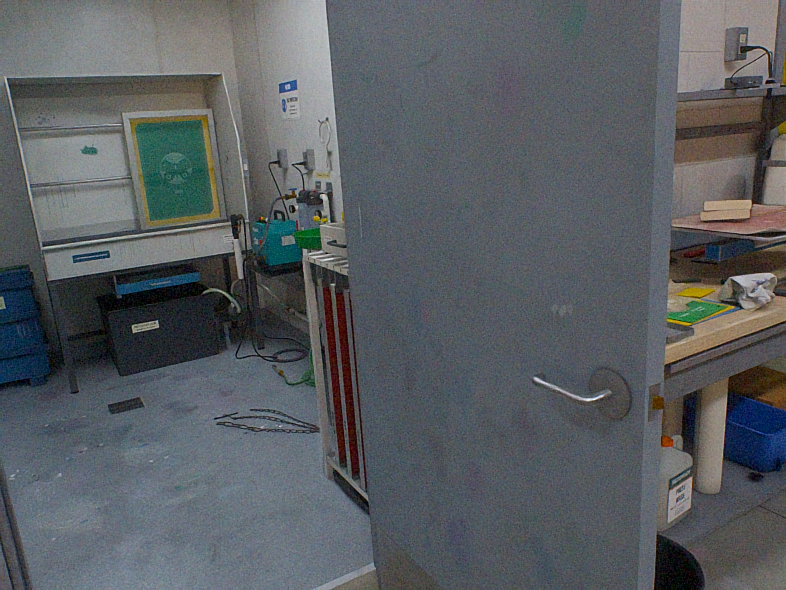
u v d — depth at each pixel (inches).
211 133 173.25
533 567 51.20
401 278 60.32
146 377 158.71
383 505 73.62
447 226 52.37
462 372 54.56
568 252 41.45
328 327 96.10
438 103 50.26
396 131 56.21
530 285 45.16
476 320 51.43
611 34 35.55
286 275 153.36
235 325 194.02
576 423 43.84
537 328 45.39
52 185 158.57
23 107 155.08
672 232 96.43
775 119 100.54
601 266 39.32
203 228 158.45
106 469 115.14
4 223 160.19
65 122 160.20
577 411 43.53
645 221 35.98
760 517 89.76
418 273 57.57
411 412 63.65
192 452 119.25
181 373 159.82
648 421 38.95
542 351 45.40
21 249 163.16
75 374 164.12
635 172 35.93
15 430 133.68
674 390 62.17
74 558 90.88
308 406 135.75
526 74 41.62
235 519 97.55
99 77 149.22
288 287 177.72
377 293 65.00
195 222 175.56
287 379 149.25
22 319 153.25
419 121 52.93
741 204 78.29
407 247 58.34
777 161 92.29
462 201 50.02
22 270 152.46
